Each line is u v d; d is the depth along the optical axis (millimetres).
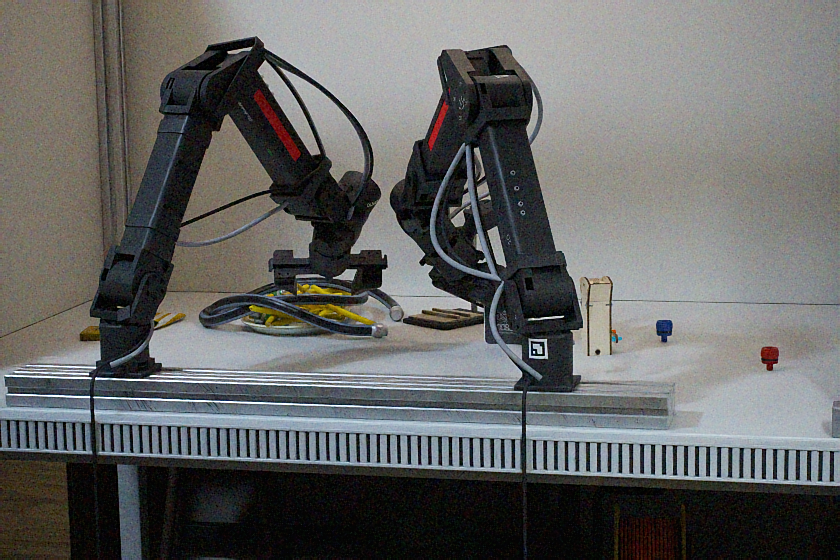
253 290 3031
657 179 3027
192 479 4073
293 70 2453
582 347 2650
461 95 2335
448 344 2729
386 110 3113
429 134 2505
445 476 2256
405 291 3155
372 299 3129
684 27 2979
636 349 2665
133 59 3203
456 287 2701
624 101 3020
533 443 2185
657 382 2255
